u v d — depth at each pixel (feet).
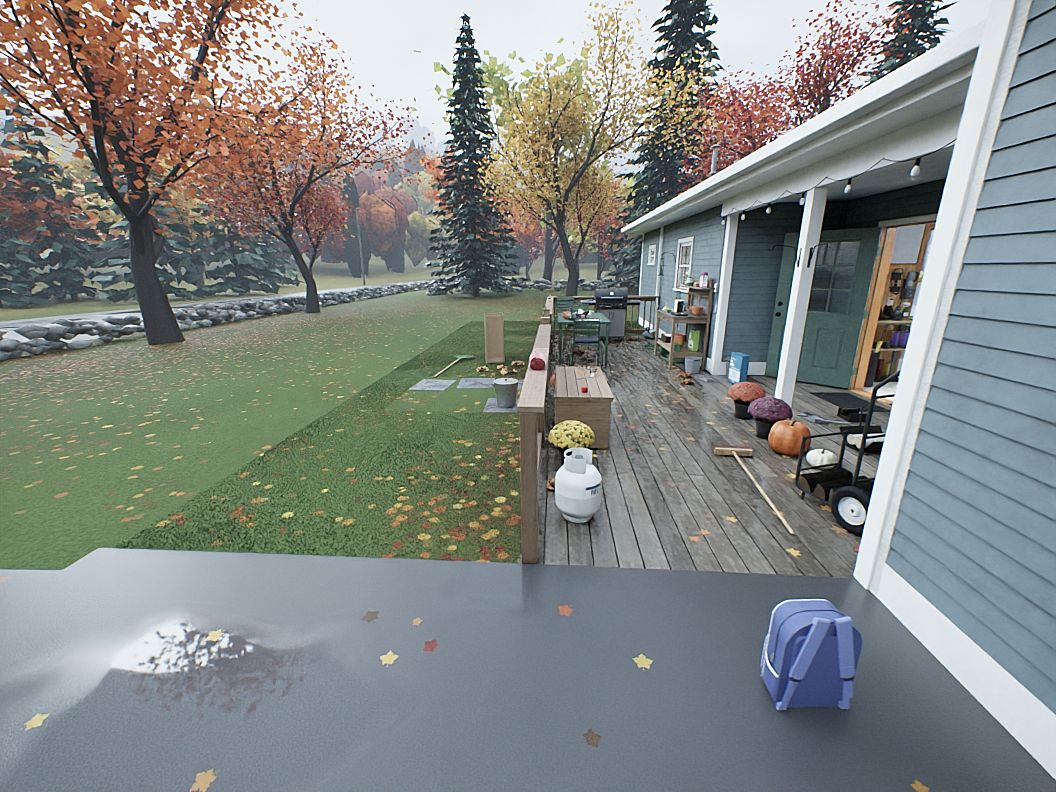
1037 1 5.184
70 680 6.190
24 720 5.661
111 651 6.641
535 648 6.568
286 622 7.116
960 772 4.964
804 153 12.043
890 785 4.840
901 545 7.012
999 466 5.519
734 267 21.234
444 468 12.472
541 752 5.175
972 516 5.852
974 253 5.861
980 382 5.763
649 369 24.054
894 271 20.760
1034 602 5.096
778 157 13.336
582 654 6.459
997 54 5.555
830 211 20.271
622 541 9.082
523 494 8.032
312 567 8.410
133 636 6.902
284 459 13.139
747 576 8.034
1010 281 5.400
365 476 12.052
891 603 7.193
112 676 6.235
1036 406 5.096
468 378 22.510
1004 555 5.454
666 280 32.630
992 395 5.595
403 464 12.743
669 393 19.491
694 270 25.998
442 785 4.863
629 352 28.834
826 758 5.097
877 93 8.726
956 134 8.607
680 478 11.735
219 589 7.874
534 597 7.574
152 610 7.419
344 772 5.002
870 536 7.595
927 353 6.547
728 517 9.890
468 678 6.106
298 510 10.400
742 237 20.846
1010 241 5.421
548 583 7.904
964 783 4.861
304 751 5.225
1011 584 5.347
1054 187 4.954
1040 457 5.063
